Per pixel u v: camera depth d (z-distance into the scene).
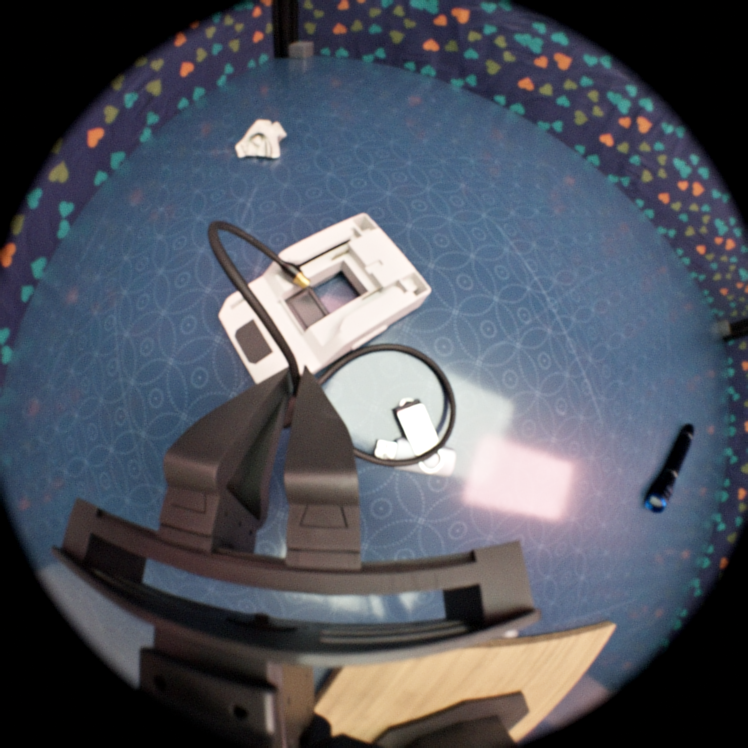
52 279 0.154
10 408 0.116
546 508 0.192
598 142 0.277
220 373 0.175
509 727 0.109
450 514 0.181
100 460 0.144
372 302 0.168
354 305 0.175
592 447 0.209
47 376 0.140
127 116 0.141
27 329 0.137
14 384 0.123
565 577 0.183
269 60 0.274
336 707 0.116
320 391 0.105
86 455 0.141
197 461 0.063
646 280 0.281
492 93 0.298
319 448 0.074
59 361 0.147
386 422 0.187
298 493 0.064
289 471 0.065
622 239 0.287
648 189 0.285
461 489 0.185
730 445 0.291
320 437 0.079
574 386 0.216
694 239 0.281
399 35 0.226
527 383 0.208
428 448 0.176
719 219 0.185
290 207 0.206
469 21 0.160
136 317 0.170
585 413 0.214
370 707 0.120
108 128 0.128
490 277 0.221
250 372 0.162
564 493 0.197
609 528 0.199
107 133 0.132
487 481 0.189
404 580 0.054
